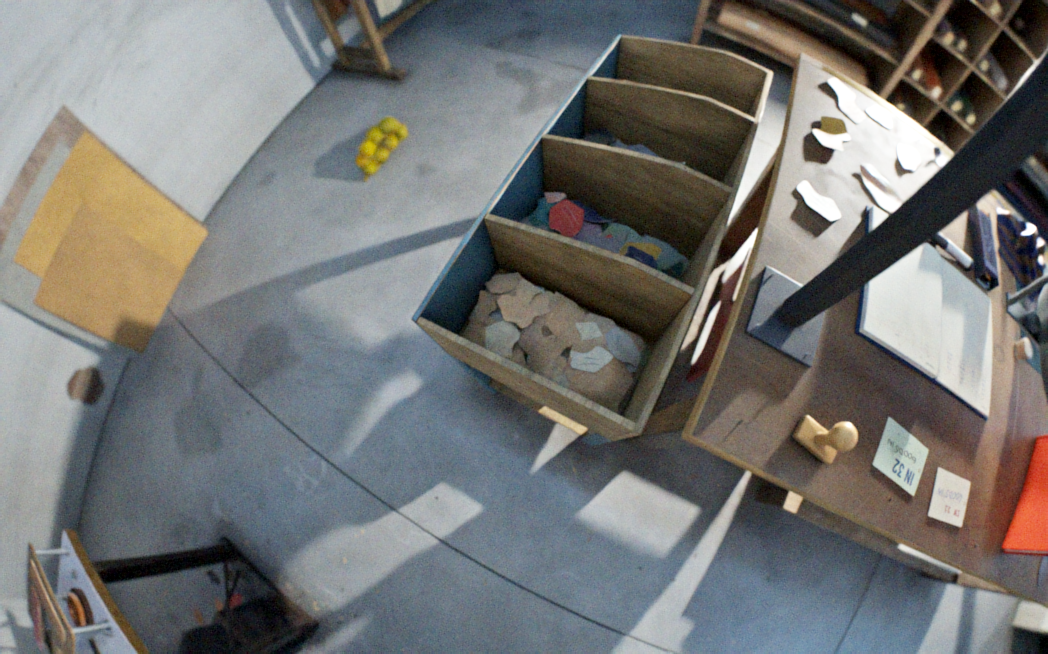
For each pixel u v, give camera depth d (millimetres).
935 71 1084
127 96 909
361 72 1830
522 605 1096
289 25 1466
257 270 1503
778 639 986
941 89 1048
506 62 1781
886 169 505
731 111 670
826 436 356
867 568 1019
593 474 1209
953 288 428
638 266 577
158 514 1196
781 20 1570
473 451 1249
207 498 1221
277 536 1178
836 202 486
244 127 1599
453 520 1187
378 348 1366
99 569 533
